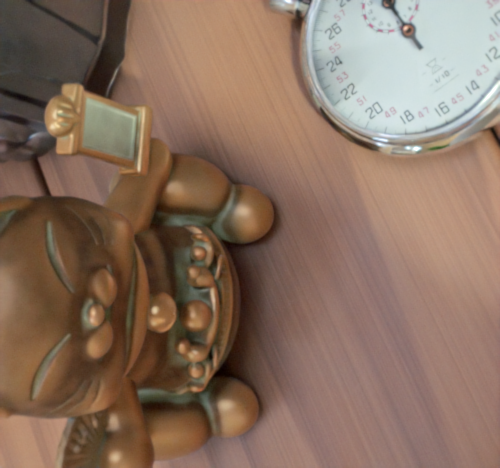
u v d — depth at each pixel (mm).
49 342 147
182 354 180
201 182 191
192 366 183
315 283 201
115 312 161
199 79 219
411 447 188
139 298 167
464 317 185
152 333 177
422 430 187
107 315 160
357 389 195
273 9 200
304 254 203
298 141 205
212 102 216
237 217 197
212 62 217
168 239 188
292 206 205
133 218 180
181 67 221
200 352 180
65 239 152
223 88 215
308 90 194
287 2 197
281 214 206
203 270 182
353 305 196
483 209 185
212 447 210
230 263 196
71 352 150
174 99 221
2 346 145
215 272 184
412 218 192
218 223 200
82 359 153
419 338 189
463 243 186
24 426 235
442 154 190
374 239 195
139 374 181
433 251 189
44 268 147
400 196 193
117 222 162
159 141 187
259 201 198
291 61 208
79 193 233
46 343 147
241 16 215
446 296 187
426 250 190
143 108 182
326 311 199
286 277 204
